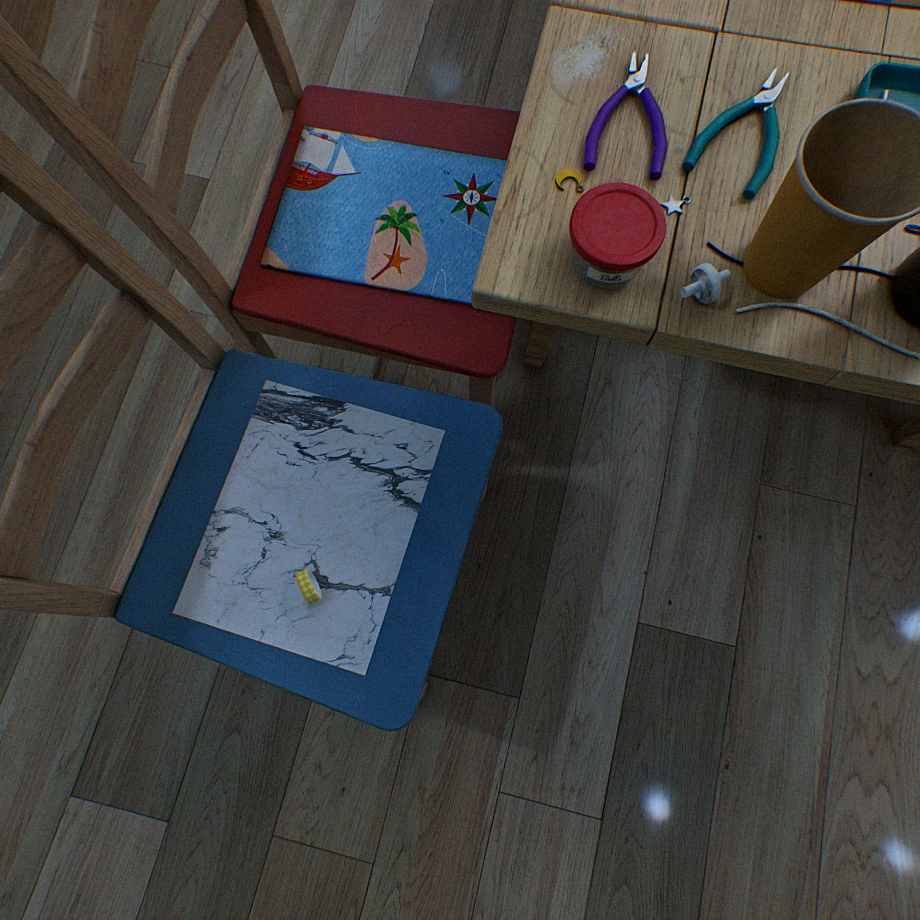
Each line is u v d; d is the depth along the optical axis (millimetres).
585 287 489
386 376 1283
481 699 1134
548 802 1094
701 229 499
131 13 634
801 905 1052
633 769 1103
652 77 533
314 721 1131
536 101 530
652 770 1102
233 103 1444
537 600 1174
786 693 1129
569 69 537
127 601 737
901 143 403
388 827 1088
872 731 1112
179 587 739
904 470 1220
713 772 1100
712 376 1272
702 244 496
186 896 1069
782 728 1115
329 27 1490
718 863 1068
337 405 788
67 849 1089
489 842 1080
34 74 519
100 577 1197
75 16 1503
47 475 630
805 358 473
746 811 1085
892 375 468
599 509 1213
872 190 431
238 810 1098
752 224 500
